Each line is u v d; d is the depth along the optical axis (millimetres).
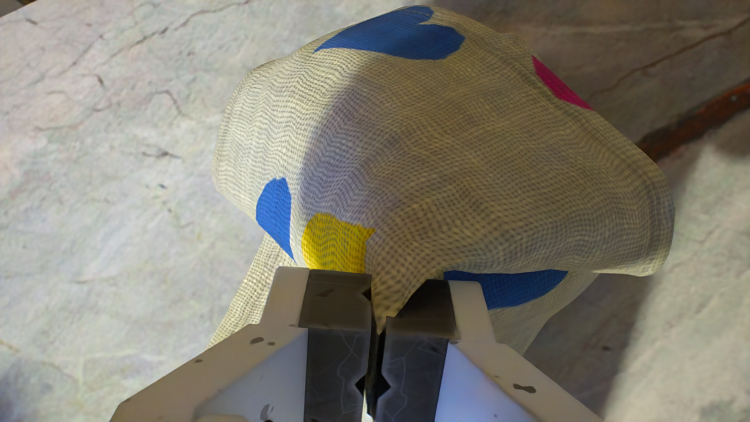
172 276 205
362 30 153
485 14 200
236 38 213
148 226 209
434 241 89
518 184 104
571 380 181
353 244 98
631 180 118
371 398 85
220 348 71
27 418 207
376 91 129
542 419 64
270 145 149
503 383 70
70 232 213
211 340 198
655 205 120
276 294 83
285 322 77
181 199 208
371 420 90
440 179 101
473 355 75
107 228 211
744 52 185
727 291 177
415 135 114
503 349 76
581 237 106
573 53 194
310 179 126
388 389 82
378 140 115
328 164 120
